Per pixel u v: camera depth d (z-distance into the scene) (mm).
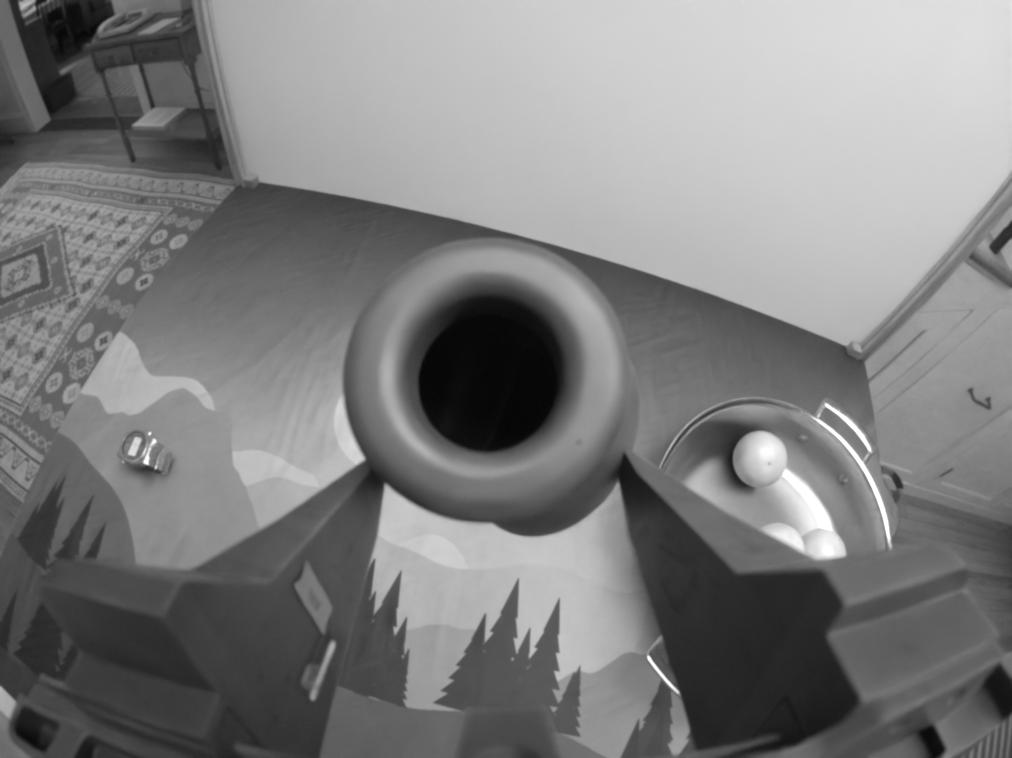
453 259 96
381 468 91
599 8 394
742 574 68
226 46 488
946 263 469
